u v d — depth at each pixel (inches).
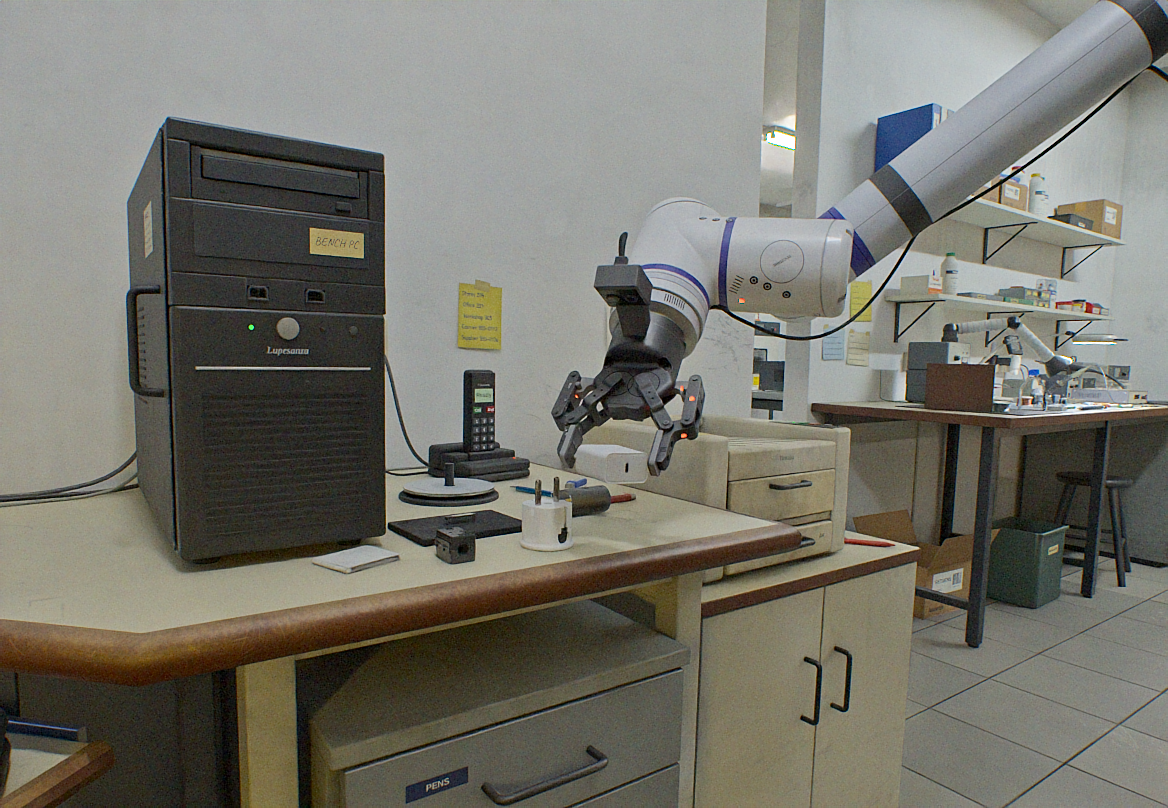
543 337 53.97
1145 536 136.55
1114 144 168.82
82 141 36.92
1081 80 29.20
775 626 44.44
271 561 25.87
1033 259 150.66
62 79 36.20
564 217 54.01
